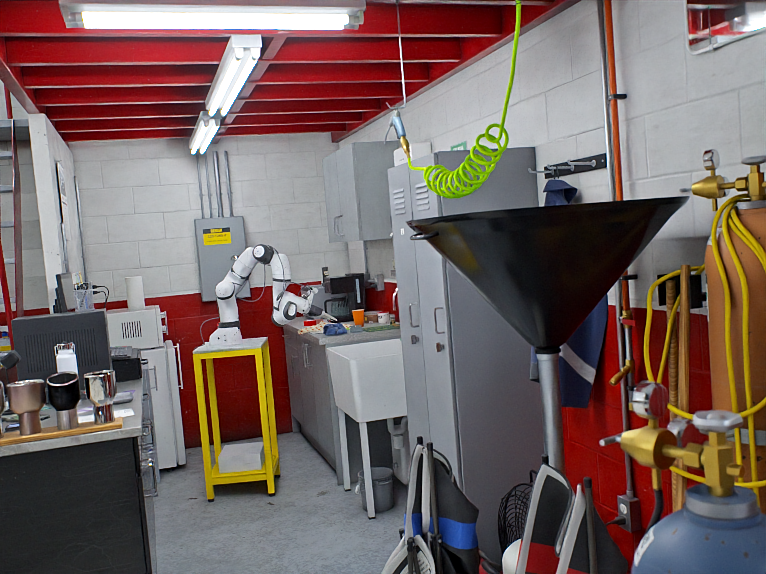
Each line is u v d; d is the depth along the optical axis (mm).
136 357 3599
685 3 2165
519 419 3101
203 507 4378
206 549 3757
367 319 5037
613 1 2499
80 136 4974
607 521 2841
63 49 3003
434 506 2095
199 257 5599
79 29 2632
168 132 5143
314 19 2439
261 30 2823
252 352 4413
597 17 2592
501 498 2974
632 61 2437
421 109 4233
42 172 3883
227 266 5664
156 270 5605
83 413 2897
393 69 3863
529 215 1792
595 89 2644
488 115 3451
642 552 947
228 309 4524
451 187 2133
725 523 889
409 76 3891
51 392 2534
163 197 5600
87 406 3030
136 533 2602
